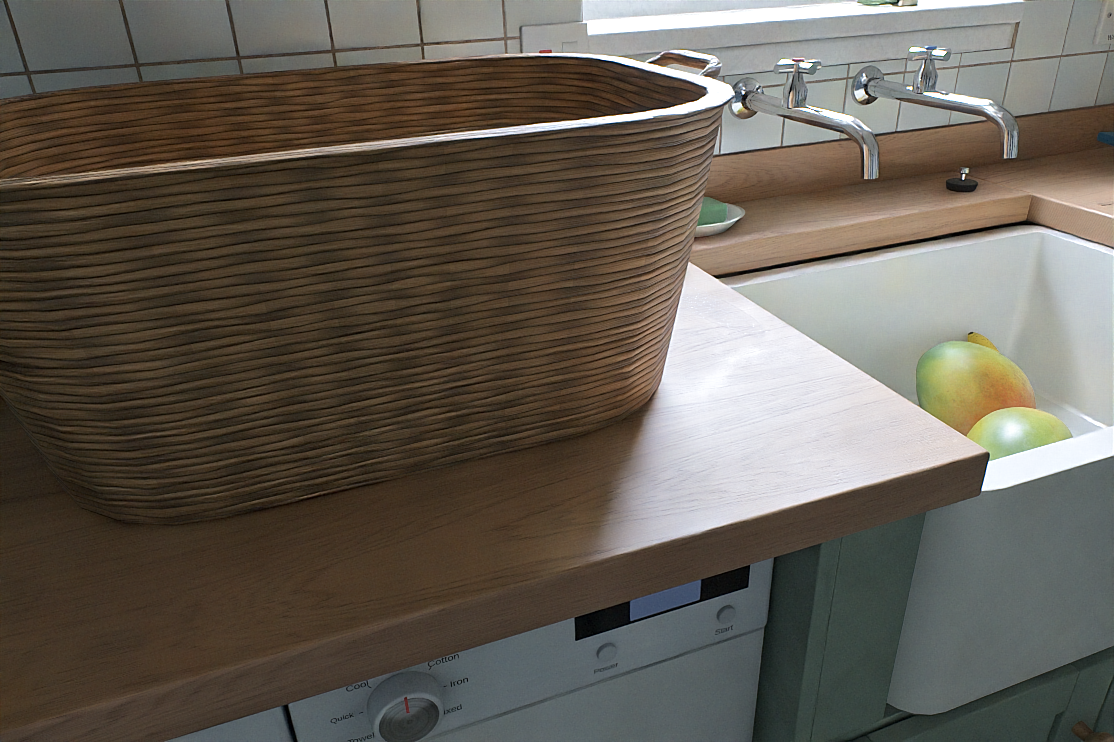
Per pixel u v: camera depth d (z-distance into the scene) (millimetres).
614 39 1006
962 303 1148
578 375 588
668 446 609
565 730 658
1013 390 975
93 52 830
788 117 1015
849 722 722
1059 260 1122
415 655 475
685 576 528
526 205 501
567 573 491
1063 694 796
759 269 1250
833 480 563
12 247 417
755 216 1109
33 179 405
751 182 1160
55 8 804
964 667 715
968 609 677
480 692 600
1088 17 1259
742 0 1228
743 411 650
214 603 477
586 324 566
